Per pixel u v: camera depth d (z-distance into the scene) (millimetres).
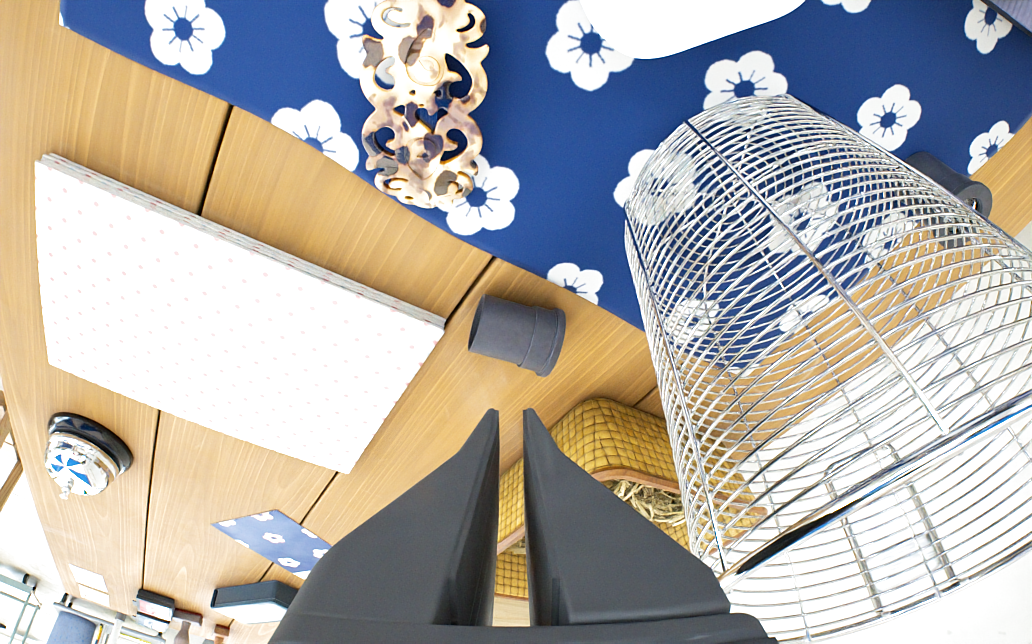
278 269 255
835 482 450
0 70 181
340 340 289
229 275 256
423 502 83
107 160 220
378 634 52
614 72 209
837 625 377
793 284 287
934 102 210
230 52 194
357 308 274
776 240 267
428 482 91
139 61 191
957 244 215
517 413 354
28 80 187
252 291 264
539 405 349
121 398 338
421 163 223
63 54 183
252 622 601
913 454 70
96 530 498
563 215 255
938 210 160
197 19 183
